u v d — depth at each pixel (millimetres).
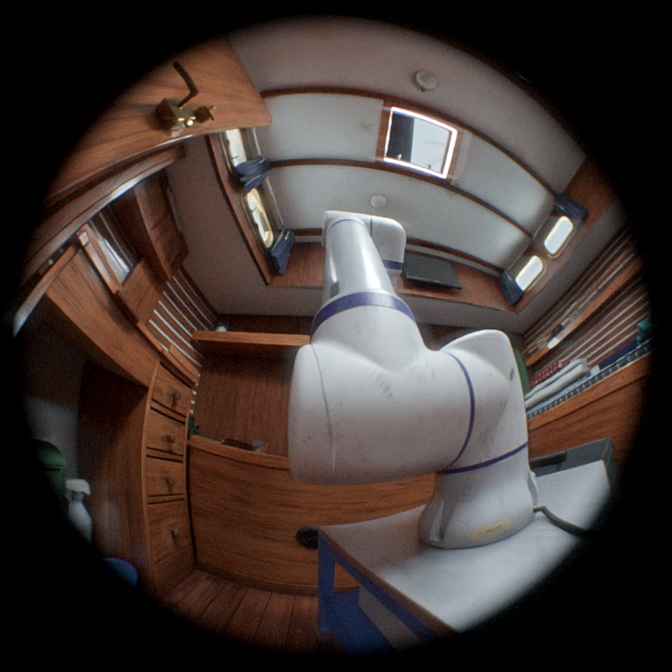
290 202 1155
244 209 836
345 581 252
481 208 1011
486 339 218
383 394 166
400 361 192
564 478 80
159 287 804
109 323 196
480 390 173
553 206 562
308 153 851
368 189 1091
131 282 557
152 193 447
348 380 172
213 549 265
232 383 1181
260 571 250
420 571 72
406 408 161
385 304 249
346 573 275
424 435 155
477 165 714
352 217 577
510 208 879
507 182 703
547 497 75
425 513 178
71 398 188
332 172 984
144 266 634
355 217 591
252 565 261
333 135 743
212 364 1231
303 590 215
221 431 1015
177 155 403
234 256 1013
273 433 1052
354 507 430
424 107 453
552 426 360
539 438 417
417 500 432
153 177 396
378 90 420
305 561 303
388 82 356
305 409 156
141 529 118
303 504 429
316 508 424
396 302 261
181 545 195
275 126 639
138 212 413
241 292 1260
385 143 766
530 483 101
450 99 348
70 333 130
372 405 161
